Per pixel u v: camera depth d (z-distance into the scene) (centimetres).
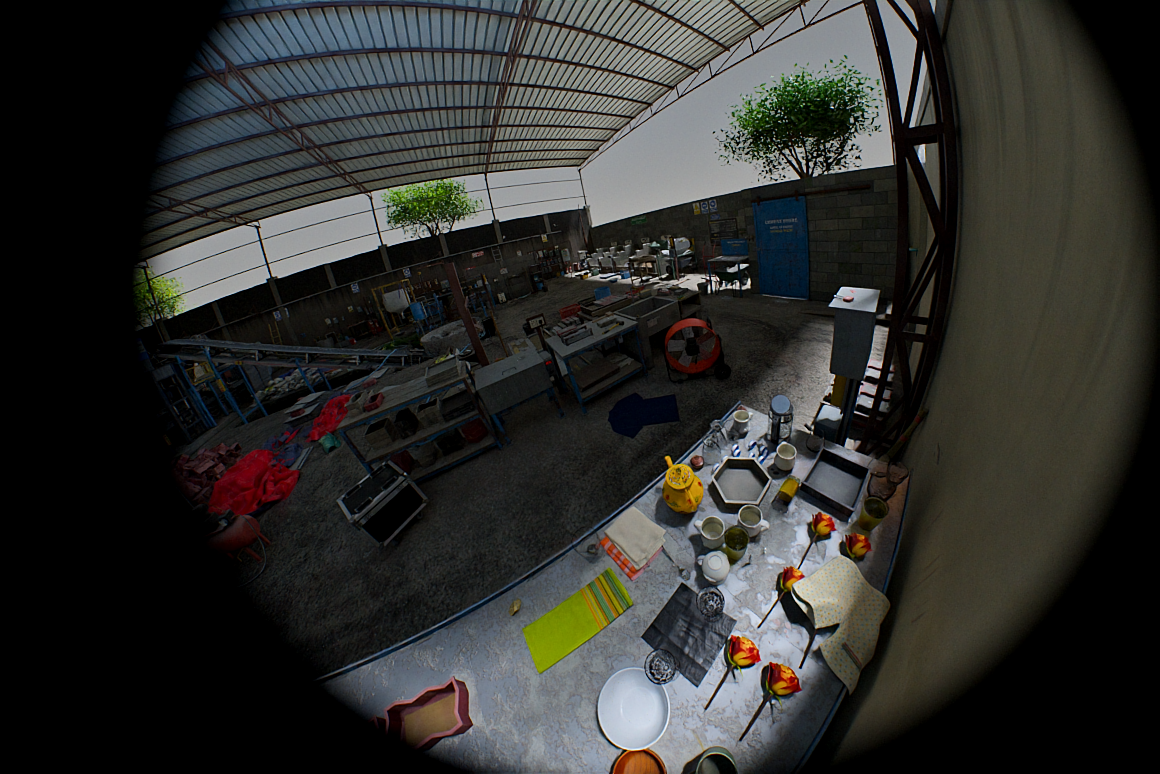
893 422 159.0
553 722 21.6
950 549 27.0
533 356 256.8
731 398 247.1
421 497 141.0
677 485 76.6
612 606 51.4
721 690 27.8
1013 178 30.4
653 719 22.9
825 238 394.6
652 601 52.7
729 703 24.7
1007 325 33.6
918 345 160.4
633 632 44.4
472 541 124.9
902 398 125.0
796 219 423.0
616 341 355.3
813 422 189.2
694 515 80.2
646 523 78.5
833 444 93.9
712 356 296.5
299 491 131.8
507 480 180.7
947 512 35.9
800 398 221.5
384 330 902.6
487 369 240.2
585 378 290.3
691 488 79.6
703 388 273.1
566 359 244.3
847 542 52.7
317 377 427.9
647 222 1115.8
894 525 53.4
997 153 36.0
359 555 95.3
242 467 114.9
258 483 119.2
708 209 840.3
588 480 178.0
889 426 157.2
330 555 86.9
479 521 141.1
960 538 25.8
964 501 30.9
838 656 27.3
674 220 983.3
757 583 52.4
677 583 57.3
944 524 34.5
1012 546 13.1
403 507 125.5
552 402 291.0
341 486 152.0
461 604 83.6
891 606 35.4
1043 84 14.7
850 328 88.5
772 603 45.8
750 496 82.3
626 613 49.8
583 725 21.6
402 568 96.1
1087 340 11.9
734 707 23.6
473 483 176.4
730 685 28.6
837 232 375.1
